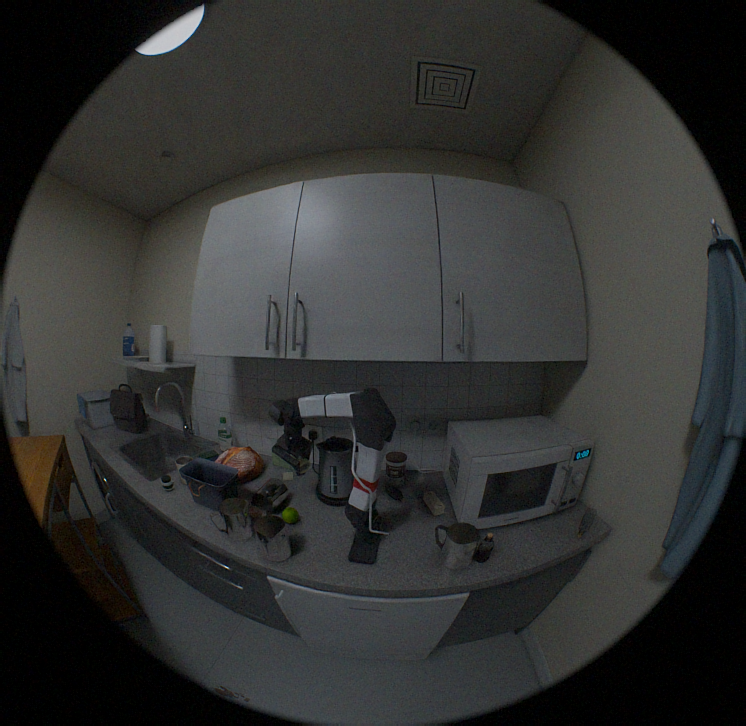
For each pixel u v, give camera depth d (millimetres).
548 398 825
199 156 732
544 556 300
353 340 634
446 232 616
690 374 141
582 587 218
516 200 596
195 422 1010
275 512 564
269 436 967
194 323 683
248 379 978
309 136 827
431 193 620
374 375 932
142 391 1064
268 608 377
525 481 473
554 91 296
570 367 688
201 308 681
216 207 687
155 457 802
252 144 793
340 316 637
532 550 339
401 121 745
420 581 329
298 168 985
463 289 611
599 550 262
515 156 828
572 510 427
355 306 634
